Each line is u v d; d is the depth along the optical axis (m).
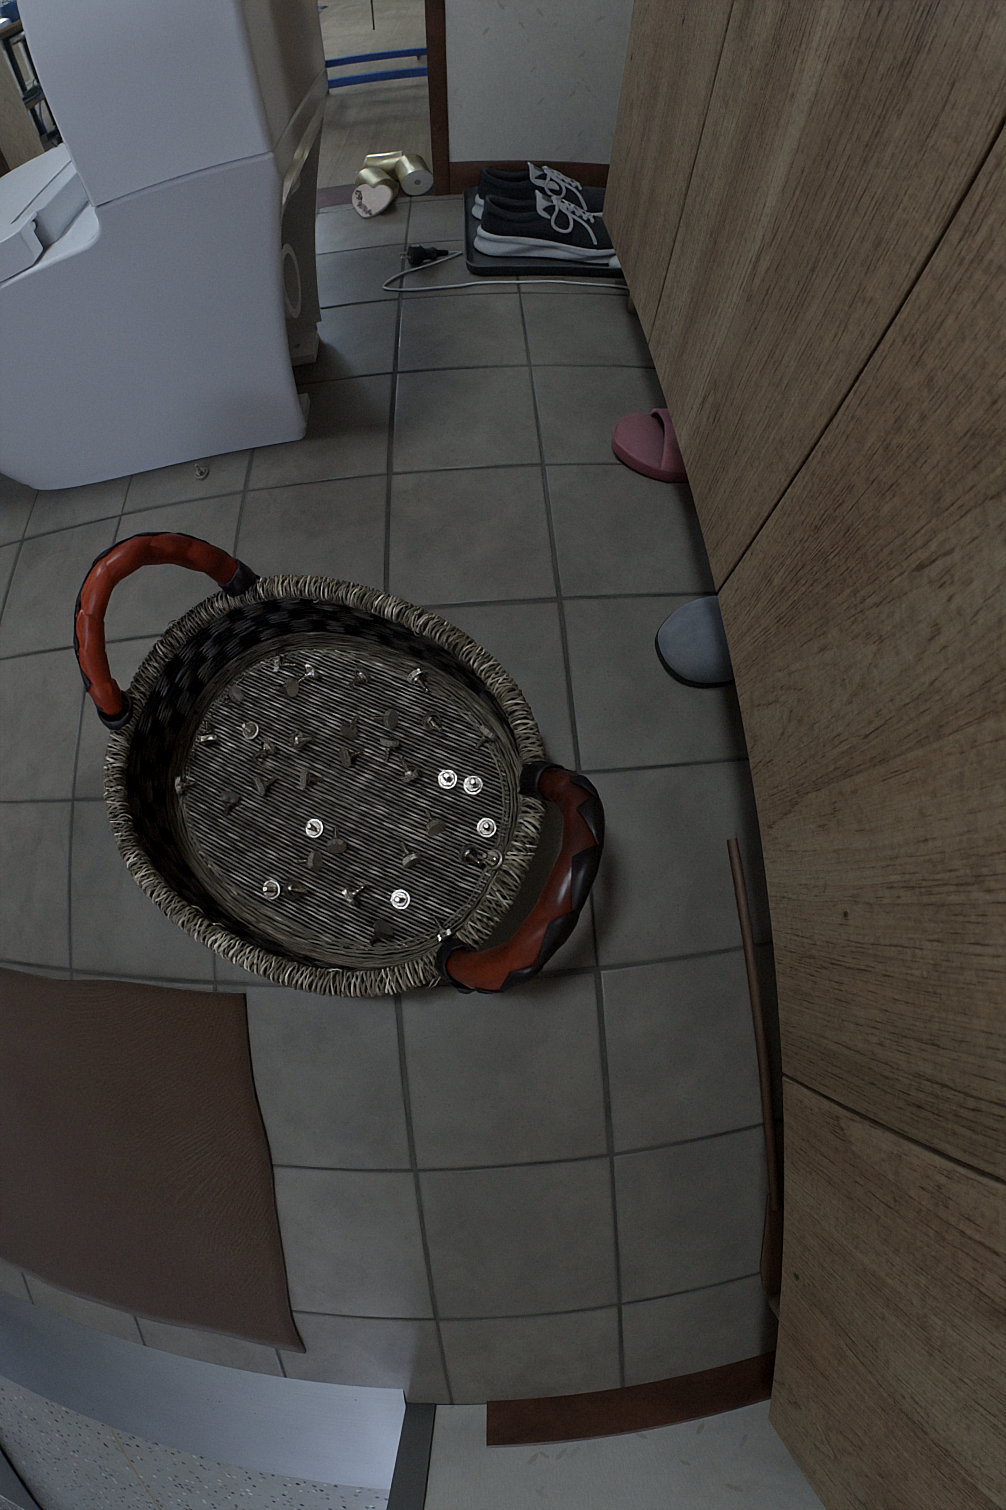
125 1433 0.312
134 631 0.644
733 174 0.322
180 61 0.205
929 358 0.203
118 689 0.471
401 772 0.603
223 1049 0.513
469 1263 0.467
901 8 0.100
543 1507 0.234
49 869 0.558
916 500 0.238
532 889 0.584
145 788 0.531
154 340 0.484
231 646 0.599
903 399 0.230
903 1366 0.170
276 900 0.560
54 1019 0.502
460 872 0.578
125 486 0.707
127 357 0.494
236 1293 0.427
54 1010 0.505
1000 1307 0.128
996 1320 0.126
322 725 0.612
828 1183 0.309
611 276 0.858
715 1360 0.425
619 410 0.763
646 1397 0.390
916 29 0.103
